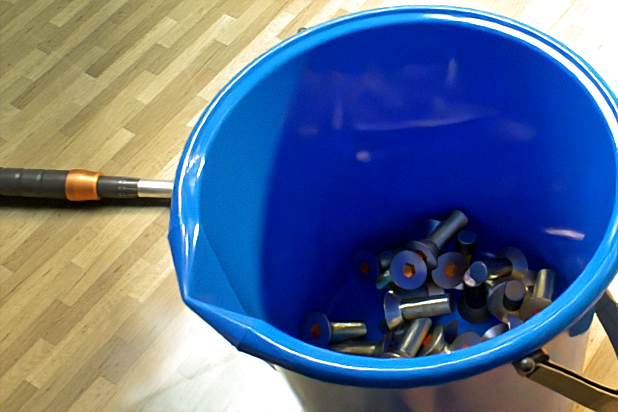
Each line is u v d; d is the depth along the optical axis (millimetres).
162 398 816
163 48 1039
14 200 930
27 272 886
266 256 733
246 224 695
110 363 834
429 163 806
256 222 711
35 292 874
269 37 1046
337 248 829
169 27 1056
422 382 539
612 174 636
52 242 903
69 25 1059
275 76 674
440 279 833
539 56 679
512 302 770
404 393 586
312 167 752
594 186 694
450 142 786
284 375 647
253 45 1040
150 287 875
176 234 591
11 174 910
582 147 694
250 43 1042
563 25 1052
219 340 845
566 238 787
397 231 862
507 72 710
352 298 859
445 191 833
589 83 658
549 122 718
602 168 666
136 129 977
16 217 919
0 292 874
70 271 886
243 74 661
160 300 868
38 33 1053
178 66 1024
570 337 637
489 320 845
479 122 762
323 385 602
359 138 764
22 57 1034
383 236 859
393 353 761
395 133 774
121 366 832
